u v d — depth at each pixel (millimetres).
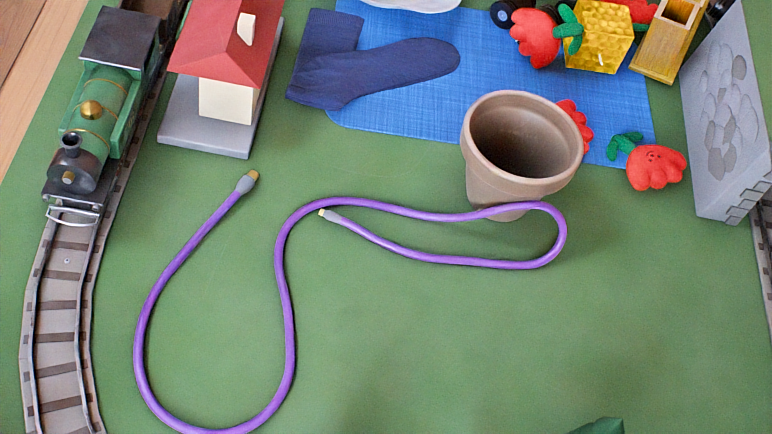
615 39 995
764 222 928
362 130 927
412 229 863
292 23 1004
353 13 1028
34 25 1911
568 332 823
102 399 715
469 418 757
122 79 804
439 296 823
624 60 1057
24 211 805
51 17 952
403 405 754
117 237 804
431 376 774
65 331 740
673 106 1026
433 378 773
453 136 941
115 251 796
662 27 994
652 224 916
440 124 948
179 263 792
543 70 1024
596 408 782
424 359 782
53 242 785
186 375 738
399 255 843
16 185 820
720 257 905
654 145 953
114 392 720
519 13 990
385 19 1031
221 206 832
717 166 916
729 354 838
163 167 858
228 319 774
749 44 925
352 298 807
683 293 871
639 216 920
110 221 809
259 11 864
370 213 866
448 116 957
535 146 883
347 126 925
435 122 948
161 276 780
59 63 914
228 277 799
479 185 840
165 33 897
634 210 924
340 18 1013
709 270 893
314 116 928
